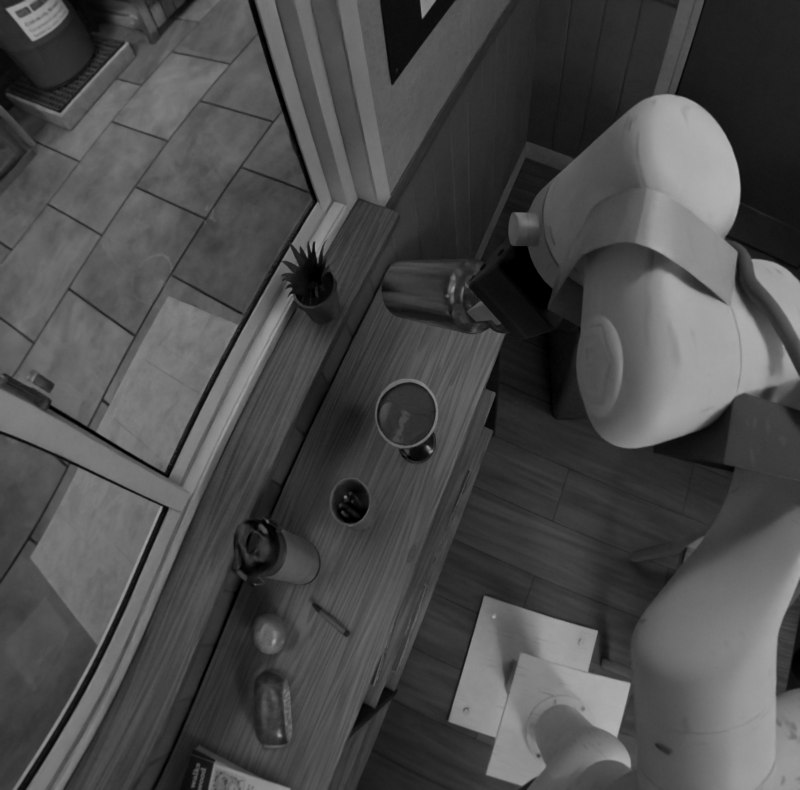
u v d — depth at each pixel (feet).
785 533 0.799
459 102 4.386
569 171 0.953
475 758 4.622
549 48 6.261
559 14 5.810
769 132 5.777
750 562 0.815
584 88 6.536
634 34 5.621
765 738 0.700
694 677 0.703
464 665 5.027
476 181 5.740
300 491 3.267
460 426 3.492
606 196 0.798
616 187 0.777
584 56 6.147
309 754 2.557
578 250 0.837
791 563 0.755
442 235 5.171
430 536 4.416
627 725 4.772
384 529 3.190
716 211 0.758
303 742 2.586
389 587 3.038
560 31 5.997
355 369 3.642
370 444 3.421
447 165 4.639
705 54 5.407
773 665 0.724
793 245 6.940
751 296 0.747
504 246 1.278
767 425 0.764
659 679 0.741
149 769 2.343
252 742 2.556
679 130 0.751
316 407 3.524
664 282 0.716
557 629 5.207
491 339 3.764
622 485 5.929
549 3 5.741
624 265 0.750
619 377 0.728
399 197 3.815
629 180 0.750
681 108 0.762
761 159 6.137
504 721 2.639
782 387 0.804
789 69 5.015
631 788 1.039
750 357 0.743
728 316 0.738
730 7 4.817
